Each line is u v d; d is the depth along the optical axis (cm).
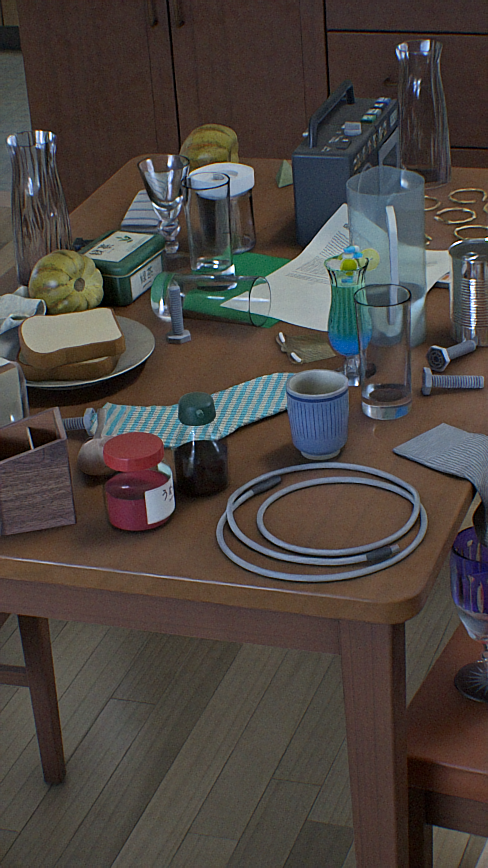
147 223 272.4
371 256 221.3
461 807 207.9
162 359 235.2
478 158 399.7
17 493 197.4
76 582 194.2
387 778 197.2
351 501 200.6
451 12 387.5
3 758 283.1
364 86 400.6
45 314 243.9
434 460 206.3
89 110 423.4
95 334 231.3
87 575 193.3
